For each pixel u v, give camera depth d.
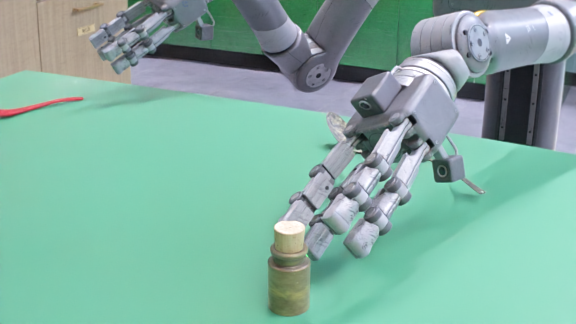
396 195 0.601
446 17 0.712
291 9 3.913
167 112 1.086
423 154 0.634
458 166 0.705
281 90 3.785
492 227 0.733
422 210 0.772
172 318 0.579
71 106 1.118
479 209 0.774
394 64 3.746
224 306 0.597
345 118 1.062
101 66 2.824
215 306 0.597
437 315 0.584
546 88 1.413
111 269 0.650
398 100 0.646
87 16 2.695
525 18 0.786
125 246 0.692
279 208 0.776
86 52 2.730
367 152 0.684
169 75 4.072
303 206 0.630
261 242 0.704
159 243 0.699
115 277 0.637
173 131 1.006
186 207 0.777
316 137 0.985
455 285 0.628
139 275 0.642
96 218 0.748
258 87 3.836
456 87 0.696
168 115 1.073
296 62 1.364
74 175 0.856
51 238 0.704
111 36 1.170
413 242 0.704
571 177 0.858
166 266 0.658
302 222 0.627
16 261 0.657
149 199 0.795
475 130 3.218
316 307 0.597
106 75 2.862
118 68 1.116
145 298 0.606
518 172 0.872
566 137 3.146
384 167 0.595
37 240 0.699
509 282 0.630
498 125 1.485
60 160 0.902
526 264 0.660
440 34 0.704
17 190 0.812
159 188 0.823
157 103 1.130
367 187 0.584
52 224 0.733
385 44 3.733
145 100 1.145
